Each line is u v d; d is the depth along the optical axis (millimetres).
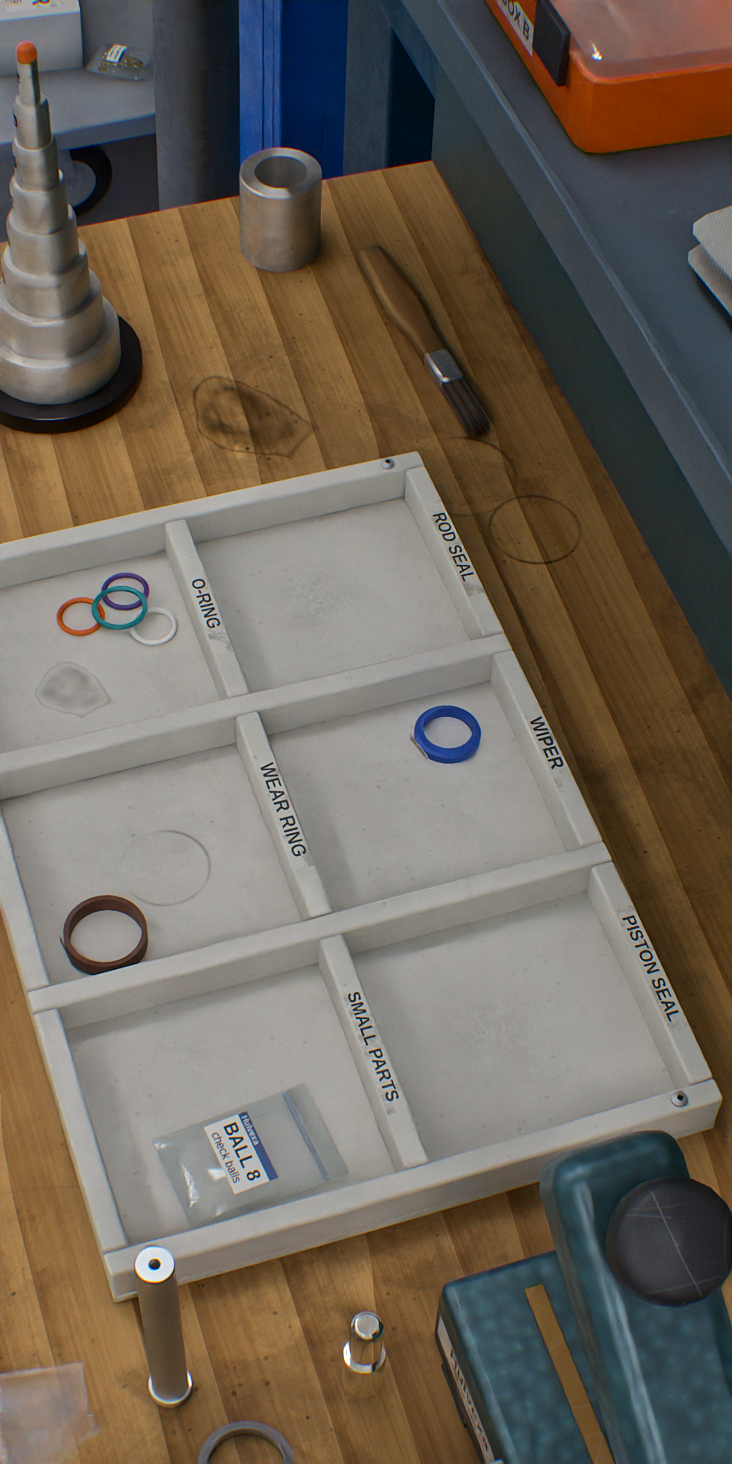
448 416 1276
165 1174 979
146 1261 817
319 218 1335
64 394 1251
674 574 1188
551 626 1184
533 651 1173
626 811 1113
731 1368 719
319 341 1310
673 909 1079
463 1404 907
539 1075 1016
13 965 1048
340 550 1203
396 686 1129
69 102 2580
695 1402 713
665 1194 687
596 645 1177
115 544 1181
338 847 1088
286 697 1111
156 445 1255
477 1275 896
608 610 1192
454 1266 964
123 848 1083
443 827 1097
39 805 1096
